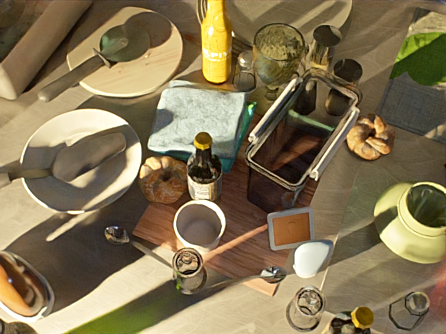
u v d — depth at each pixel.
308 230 0.881
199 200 0.861
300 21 1.079
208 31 0.934
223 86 1.050
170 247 0.887
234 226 0.907
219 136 0.973
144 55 1.069
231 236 0.898
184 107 1.004
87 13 1.136
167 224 0.907
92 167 0.932
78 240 0.892
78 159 0.945
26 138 0.985
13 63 0.970
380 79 1.065
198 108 1.002
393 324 0.823
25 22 1.111
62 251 0.882
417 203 0.863
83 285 0.856
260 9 1.095
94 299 0.845
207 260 0.877
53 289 0.852
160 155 0.973
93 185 0.936
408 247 0.815
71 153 0.952
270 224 0.866
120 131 0.981
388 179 0.944
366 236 0.891
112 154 0.935
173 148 0.957
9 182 0.910
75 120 0.991
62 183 0.937
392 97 1.043
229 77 1.061
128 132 0.976
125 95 1.023
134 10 1.127
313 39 0.967
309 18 1.083
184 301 0.846
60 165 0.947
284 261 0.879
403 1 1.170
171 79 1.056
